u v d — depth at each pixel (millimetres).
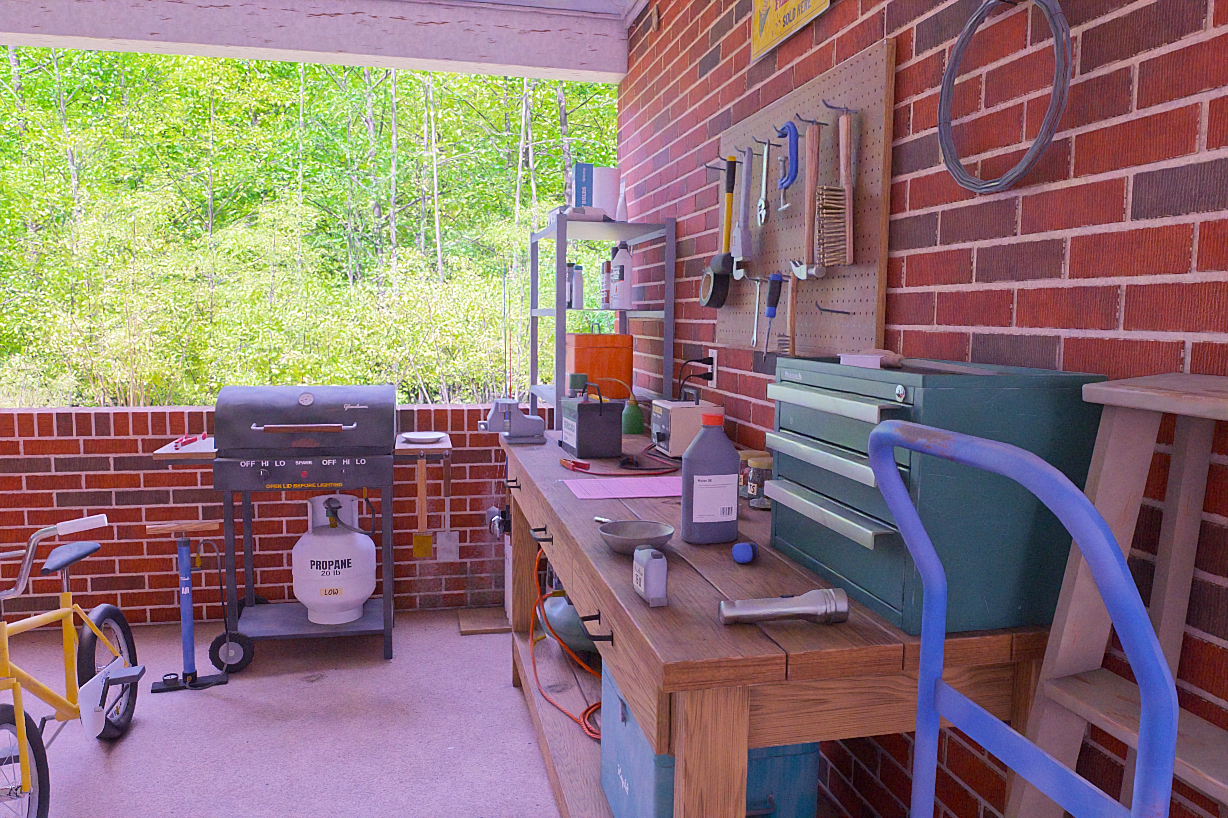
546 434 2956
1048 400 1120
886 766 1733
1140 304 1111
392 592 3586
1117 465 1008
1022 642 1126
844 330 1848
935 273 1557
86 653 2461
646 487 2048
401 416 3710
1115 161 1146
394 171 20073
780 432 1480
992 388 1100
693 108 2904
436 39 3590
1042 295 1288
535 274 3730
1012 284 1359
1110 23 1150
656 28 3270
